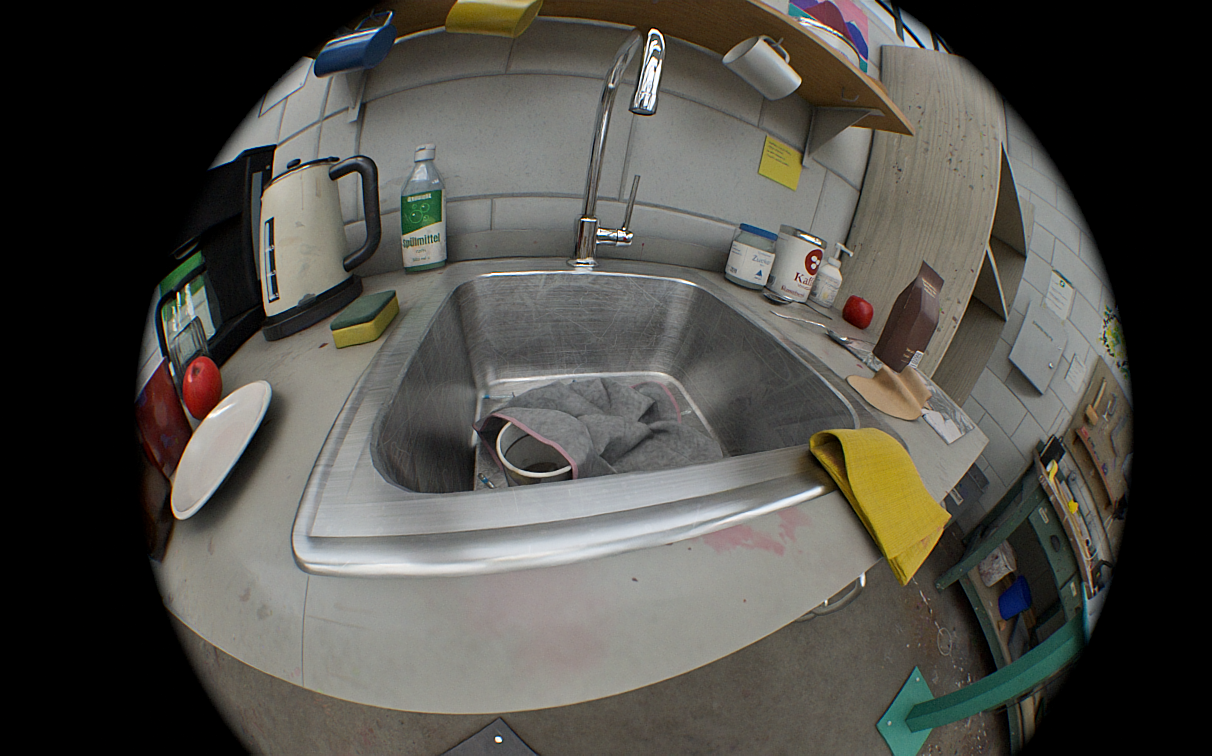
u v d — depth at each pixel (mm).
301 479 96
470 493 117
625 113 337
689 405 493
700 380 474
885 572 1065
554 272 388
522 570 100
